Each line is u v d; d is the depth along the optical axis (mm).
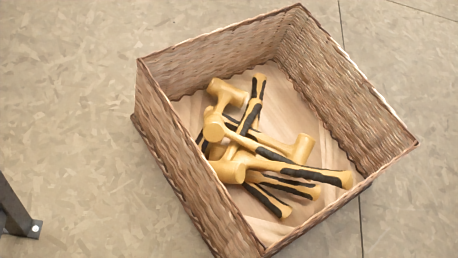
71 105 1102
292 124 1228
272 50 1276
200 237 1010
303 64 1219
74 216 960
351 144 1181
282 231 1054
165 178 1064
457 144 1371
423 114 1400
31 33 1185
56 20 1230
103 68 1184
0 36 1154
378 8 1636
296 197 1112
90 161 1038
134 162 1065
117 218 983
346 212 1139
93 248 935
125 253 947
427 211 1204
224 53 1109
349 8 1588
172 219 1015
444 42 1640
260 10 1457
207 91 1161
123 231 972
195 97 1194
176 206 1034
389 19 1618
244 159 1009
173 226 1007
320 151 1204
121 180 1033
